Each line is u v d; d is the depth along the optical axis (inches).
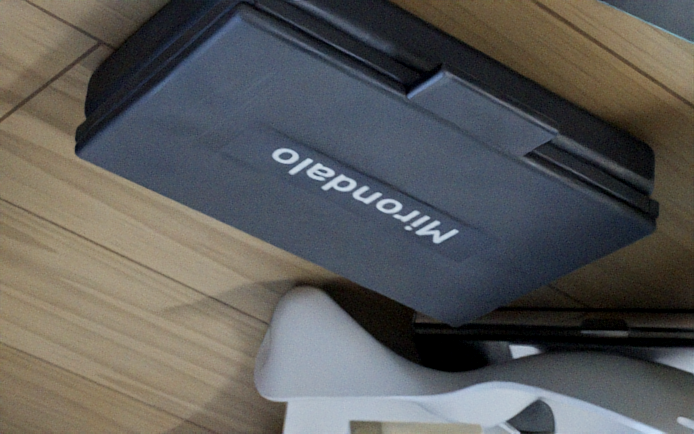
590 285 15.76
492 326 16.31
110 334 18.17
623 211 13.04
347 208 13.46
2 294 17.62
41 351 18.82
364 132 12.45
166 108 12.51
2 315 18.09
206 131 12.72
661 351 16.01
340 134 12.51
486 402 15.93
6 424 20.99
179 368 18.74
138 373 19.01
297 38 11.58
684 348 15.90
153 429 20.49
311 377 15.91
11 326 18.32
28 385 19.76
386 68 11.98
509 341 16.29
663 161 13.71
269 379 16.07
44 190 15.50
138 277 16.85
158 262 16.50
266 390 16.05
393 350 17.59
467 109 12.05
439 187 13.01
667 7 11.23
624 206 13.05
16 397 20.14
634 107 13.09
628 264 15.31
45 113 14.30
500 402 15.96
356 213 13.52
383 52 12.07
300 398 15.88
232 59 11.82
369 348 15.88
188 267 16.51
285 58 11.73
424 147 12.52
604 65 12.65
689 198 14.17
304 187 13.26
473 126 12.24
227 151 12.92
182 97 12.34
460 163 12.66
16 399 20.20
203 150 12.97
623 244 13.42
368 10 12.03
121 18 12.92
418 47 12.22
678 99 12.91
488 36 12.51
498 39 12.53
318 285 16.49
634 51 12.44
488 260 13.94
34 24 13.14
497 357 16.65
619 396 13.91
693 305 15.85
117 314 17.69
